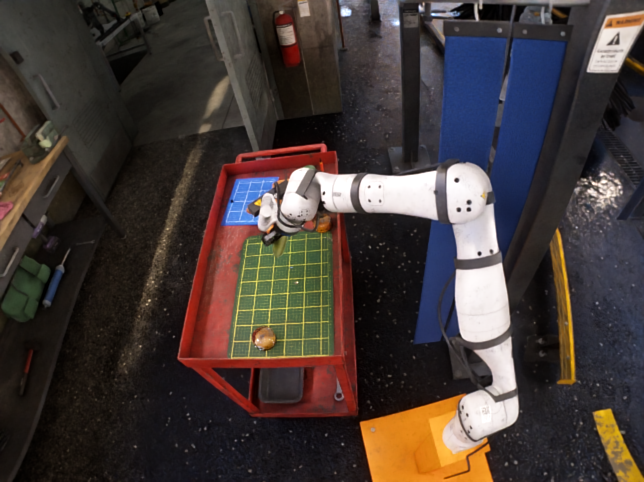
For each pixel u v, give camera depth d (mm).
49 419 1688
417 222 2223
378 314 1887
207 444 1566
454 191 528
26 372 1629
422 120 2866
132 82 4441
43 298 1986
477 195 514
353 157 2681
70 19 2298
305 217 729
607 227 1965
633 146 2394
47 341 1776
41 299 1983
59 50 2170
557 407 1407
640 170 2221
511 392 584
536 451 1309
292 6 2360
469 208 523
